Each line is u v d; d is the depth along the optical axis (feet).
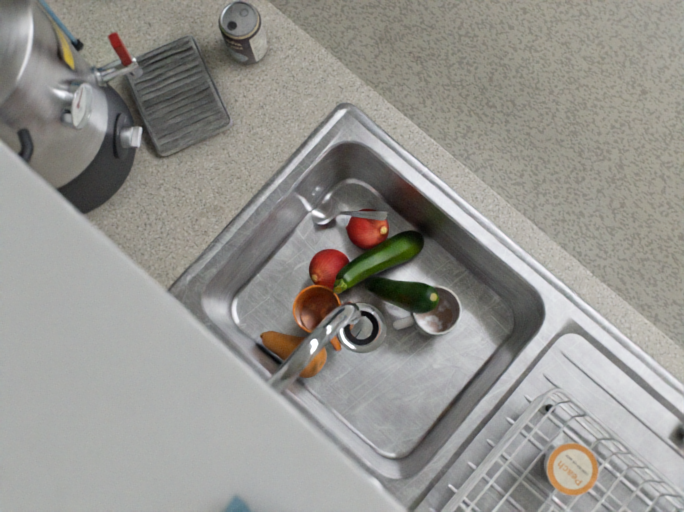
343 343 4.851
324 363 4.755
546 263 4.361
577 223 7.433
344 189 5.002
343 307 3.306
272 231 4.648
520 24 7.734
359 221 4.738
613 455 4.127
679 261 7.374
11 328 1.792
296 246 4.948
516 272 4.348
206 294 4.395
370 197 4.993
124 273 1.809
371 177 4.850
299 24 7.745
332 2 7.778
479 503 4.183
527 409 4.170
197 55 4.477
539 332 4.296
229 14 4.200
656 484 4.193
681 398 4.239
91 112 3.766
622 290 7.336
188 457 1.747
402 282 4.504
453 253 4.874
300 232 4.962
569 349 4.302
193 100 4.437
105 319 1.794
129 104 4.511
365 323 4.863
